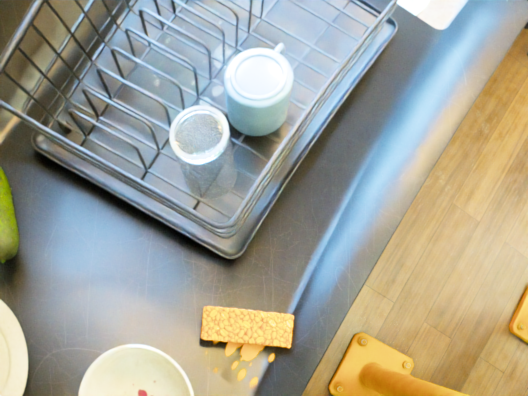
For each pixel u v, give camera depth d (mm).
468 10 630
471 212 1642
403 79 618
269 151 579
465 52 638
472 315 1689
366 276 641
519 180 1680
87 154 409
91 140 490
